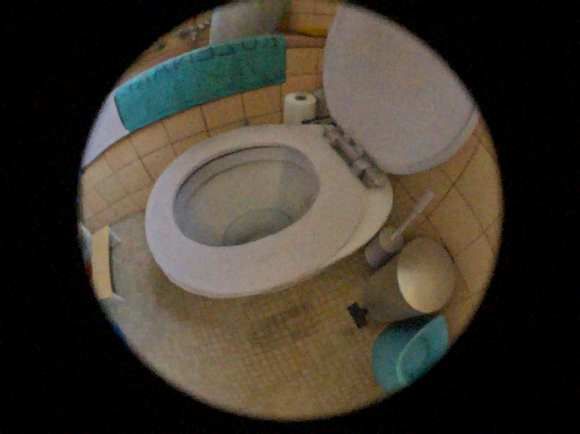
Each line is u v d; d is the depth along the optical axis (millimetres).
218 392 408
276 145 427
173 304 589
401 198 593
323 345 536
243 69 551
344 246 309
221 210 520
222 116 679
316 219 309
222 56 480
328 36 328
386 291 456
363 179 378
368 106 328
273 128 446
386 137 315
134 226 764
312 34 526
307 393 429
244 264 268
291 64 611
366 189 376
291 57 586
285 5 458
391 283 434
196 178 421
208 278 254
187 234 402
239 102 664
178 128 627
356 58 303
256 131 439
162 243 280
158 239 284
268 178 535
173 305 586
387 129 307
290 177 521
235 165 492
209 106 622
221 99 622
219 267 264
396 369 366
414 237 579
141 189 733
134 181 682
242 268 264
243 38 504
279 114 780
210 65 488
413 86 226
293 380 462
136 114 474
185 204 407
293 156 463
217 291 249
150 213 312
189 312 580
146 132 564
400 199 599
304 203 517
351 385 437
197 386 408
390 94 273
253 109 713
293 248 282
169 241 283
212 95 580
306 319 589
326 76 399
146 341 476
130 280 614
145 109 485
